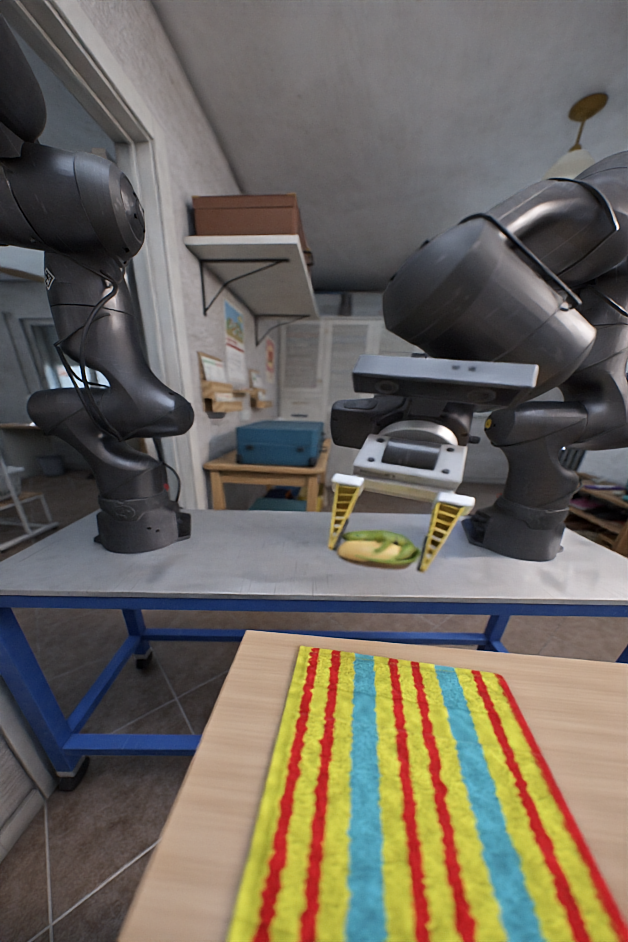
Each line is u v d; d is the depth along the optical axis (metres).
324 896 0.156
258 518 0.798
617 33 0.884
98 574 0.532
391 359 0.241
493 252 0.213
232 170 1.464
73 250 0.395
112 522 0.591
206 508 1.525
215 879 0.163
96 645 1.172
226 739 0.229
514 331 0.236
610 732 0.242
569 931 0.148
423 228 1.906
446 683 0.277
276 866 0.166
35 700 0.607
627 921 0.153
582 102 1.079
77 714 0.755
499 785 0.204
